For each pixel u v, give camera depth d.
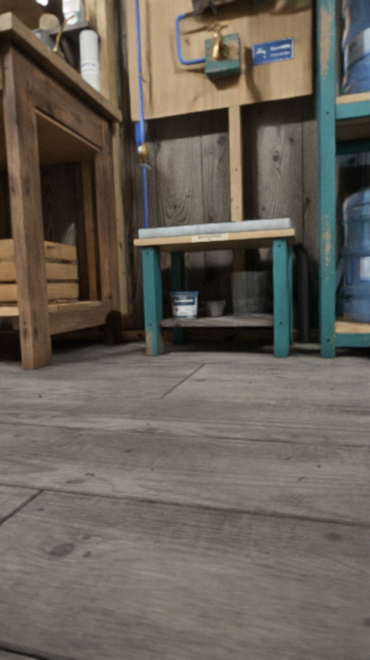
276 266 1.225
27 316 1.171
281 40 1.487
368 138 1.422
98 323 1.548
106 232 1.616
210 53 1.503
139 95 1.592
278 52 1.494
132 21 1.627
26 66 1.159
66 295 1.530
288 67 1.492
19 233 1.151
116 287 1.689
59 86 1.315
